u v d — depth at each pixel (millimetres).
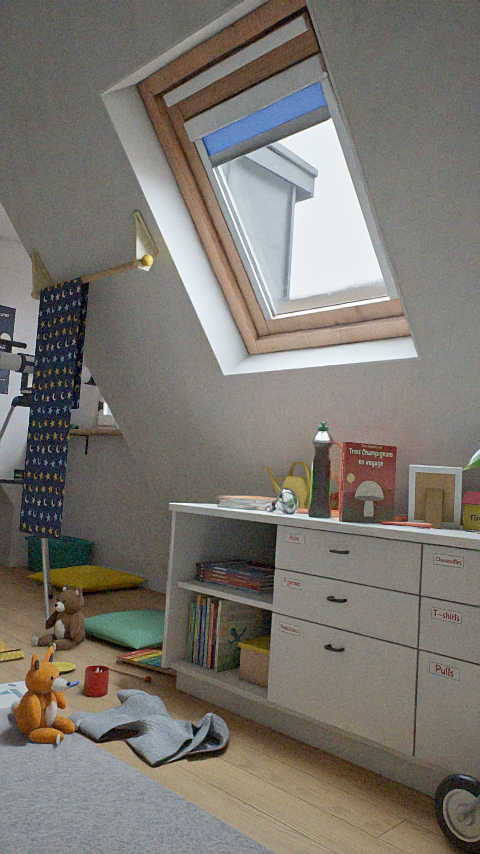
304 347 2277
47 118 2222
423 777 1519
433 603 1482
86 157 2209
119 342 2670
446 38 1365
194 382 2510
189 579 2182
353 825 1353
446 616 1457
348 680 1617
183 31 1730
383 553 1586
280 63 1806
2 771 1491
